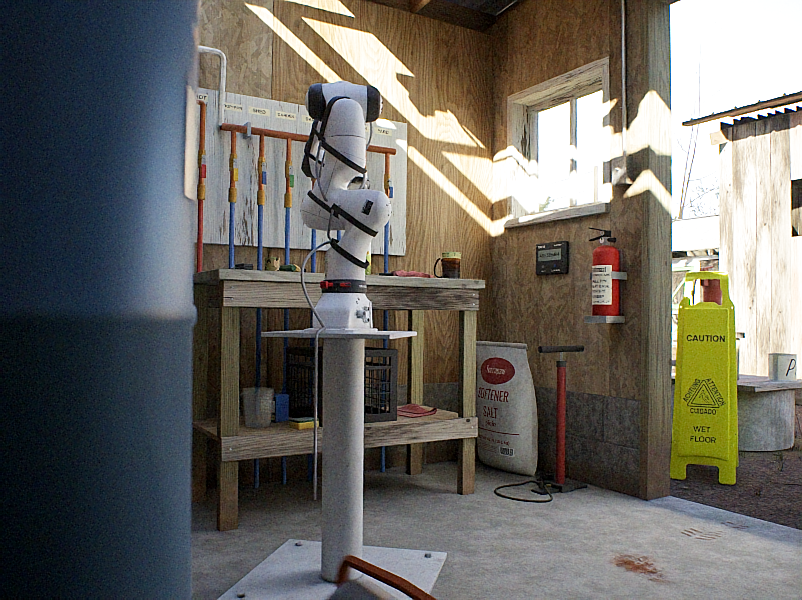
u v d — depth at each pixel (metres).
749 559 2.033
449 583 1.855
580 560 2.036
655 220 2.744
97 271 0.417
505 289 3.496
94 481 0.414
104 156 0.421
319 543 2.133
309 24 3.068
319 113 1.898
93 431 0.414
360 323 1.819
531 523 2.406
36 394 0.385
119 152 0.432
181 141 0.505
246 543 2.160
